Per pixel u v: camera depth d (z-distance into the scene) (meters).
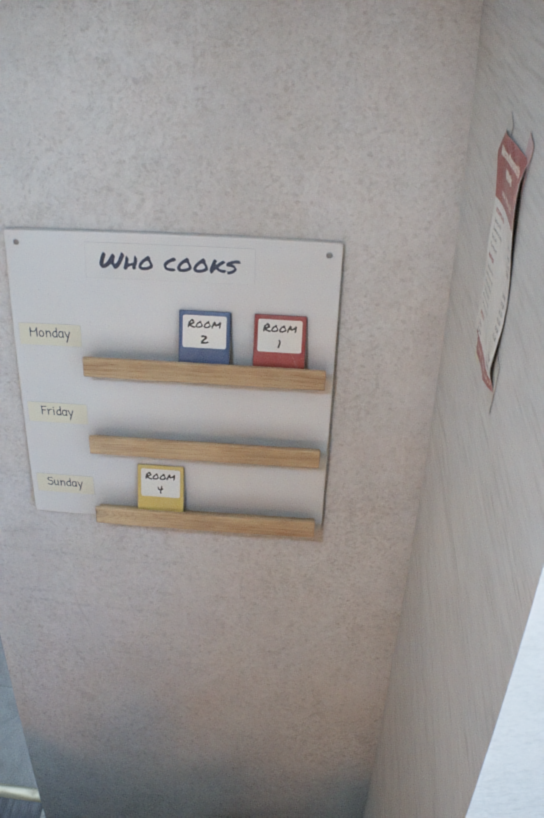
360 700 1.497
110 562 1.364
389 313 1.125
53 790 1.702
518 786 0.739
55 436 1.235
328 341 1.137
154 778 1.652
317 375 1.128
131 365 1.135
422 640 1.137
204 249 1.082
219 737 1.571
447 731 0.903
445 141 1.008
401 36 0.949
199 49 0.969
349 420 1.209
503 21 0.813
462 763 0.809
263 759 1.598
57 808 1.737
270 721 1.539
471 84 0.972
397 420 1.205
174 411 1.203
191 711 1.537
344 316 1.131
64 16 0.955
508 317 0.768
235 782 1.642
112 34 0.964
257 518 1.252
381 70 0.971
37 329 1.150
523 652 0.650
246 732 1.559
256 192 1.054
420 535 1.234
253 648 1.443
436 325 1.130
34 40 0.970
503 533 0.736
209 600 1.393
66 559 1.367
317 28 0.951
